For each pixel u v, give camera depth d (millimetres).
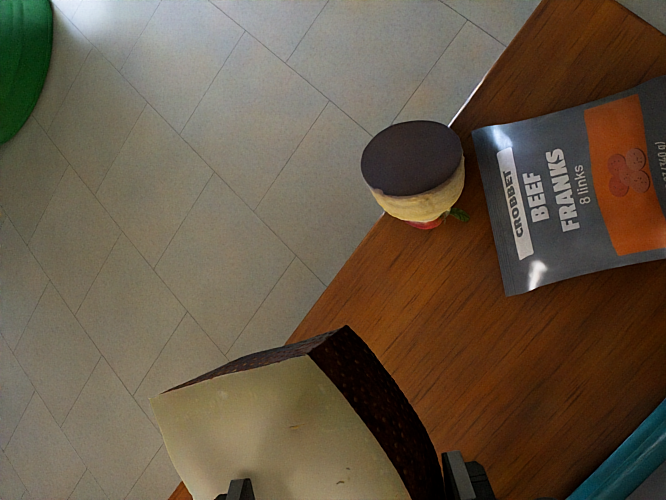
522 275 527
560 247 490
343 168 1480
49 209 1963
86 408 1878
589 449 519
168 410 267
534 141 501
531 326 544
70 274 1911
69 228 1915
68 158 1923
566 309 530
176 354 1707
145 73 1774
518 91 550
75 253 1900
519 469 546
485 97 563
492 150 539
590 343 520
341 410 227
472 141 569
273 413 242
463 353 572
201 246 1669
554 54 535
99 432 1852
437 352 583
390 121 1426
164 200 1730
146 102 1769
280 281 1555
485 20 1325
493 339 559
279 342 1556
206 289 1660
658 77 475
